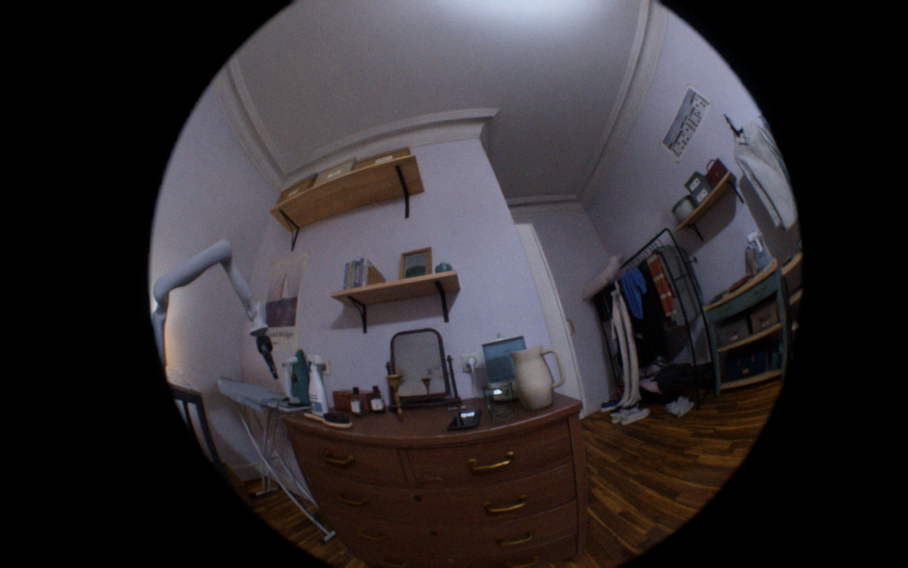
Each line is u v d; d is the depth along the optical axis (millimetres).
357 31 472
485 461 329
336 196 1079
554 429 359
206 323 414
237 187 752
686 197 964
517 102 1406
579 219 2847
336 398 590
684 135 808
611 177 2102
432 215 1181
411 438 342
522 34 750
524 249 1091
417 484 292
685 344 1239
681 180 1074
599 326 2162
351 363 818
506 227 1140
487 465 302
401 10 422
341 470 278
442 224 1151
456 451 341
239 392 326
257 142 815
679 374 938
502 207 1205
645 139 1317
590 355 2021
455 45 835
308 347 832
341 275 1018
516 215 2825
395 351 773
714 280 895
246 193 890
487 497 278
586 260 2544
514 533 200
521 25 664
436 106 1348
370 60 773
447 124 1526
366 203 1223
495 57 970
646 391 1386
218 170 449
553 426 362
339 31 393
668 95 711
